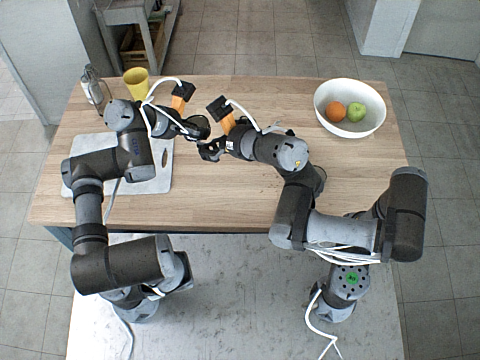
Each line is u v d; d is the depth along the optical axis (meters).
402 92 2.673
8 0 1.537
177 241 1.018
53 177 1.152
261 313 0.920
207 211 1.101
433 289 1.888
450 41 2.783
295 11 3.193
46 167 1.173
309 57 2.842
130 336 0.864
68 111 1.307
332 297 0.797
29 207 2.100
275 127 0.685
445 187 2.235
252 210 1.105
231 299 0.938
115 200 1.113
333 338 0.888
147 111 0.702
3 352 1.633
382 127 1.288
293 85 1.385
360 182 1.164
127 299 0.768
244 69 2.747
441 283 1.905
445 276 1.926
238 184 1.151
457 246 2.022
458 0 2.419
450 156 2.368
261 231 1.103
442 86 2.738
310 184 0.699
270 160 0.670
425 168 2.309
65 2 1.607
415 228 0.582
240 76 1.405
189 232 1.186
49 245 1.976
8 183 2.187
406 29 2.627
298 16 3.150
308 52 2.875
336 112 1.237
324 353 0.868
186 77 1.400
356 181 1.166
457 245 2.025
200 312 0.918
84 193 0.618
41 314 1.765
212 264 0.986
